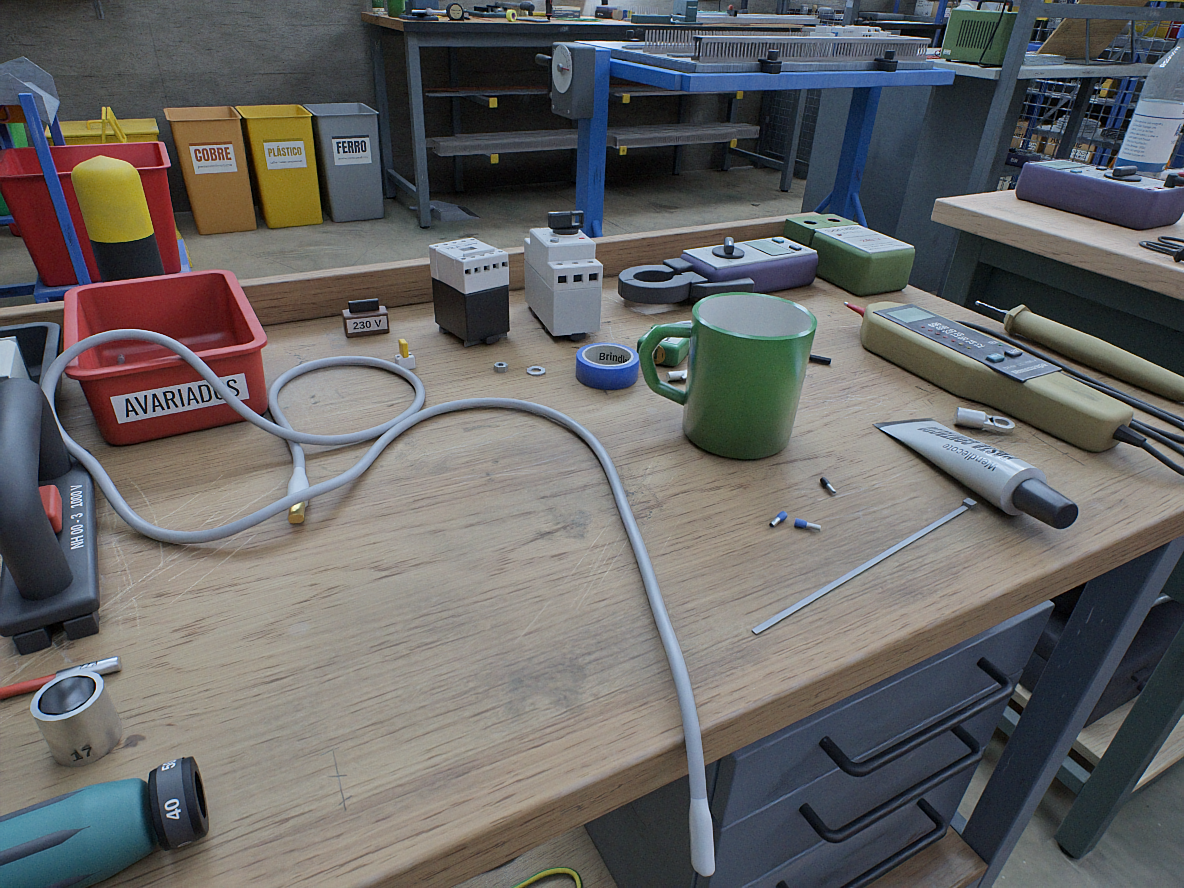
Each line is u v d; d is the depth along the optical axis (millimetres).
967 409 568
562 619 386
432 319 713
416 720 330
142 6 3381
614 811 760
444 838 286
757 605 400
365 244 3491
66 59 3345
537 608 392
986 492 477
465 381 607
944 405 603
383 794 300
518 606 393
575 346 673
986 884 872
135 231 1038
